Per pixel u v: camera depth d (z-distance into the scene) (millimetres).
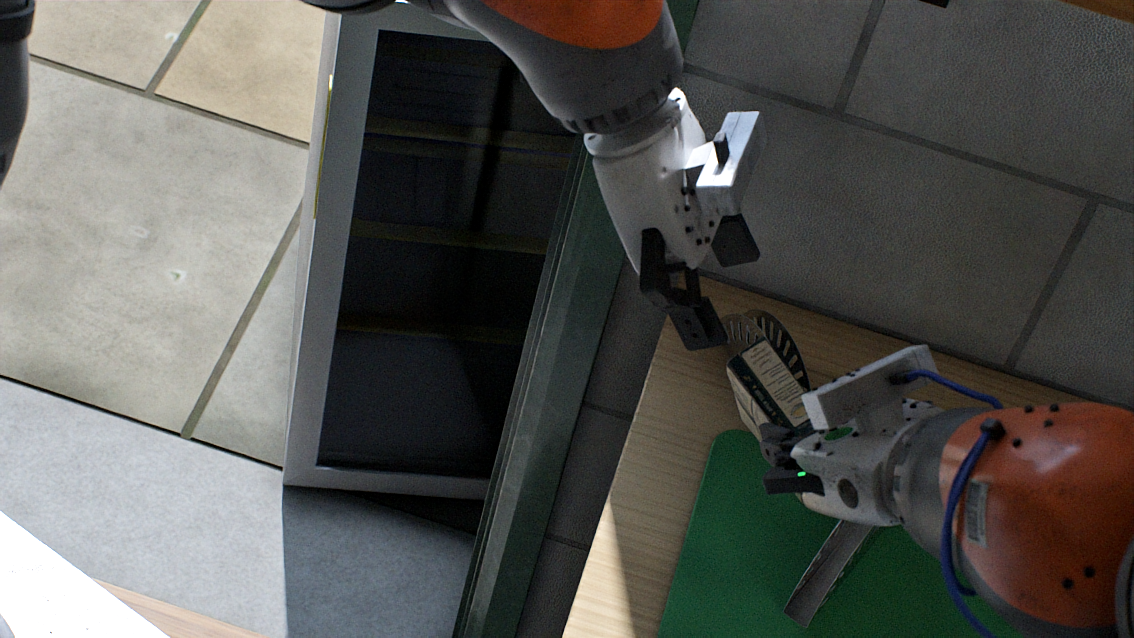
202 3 3396
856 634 1677
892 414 1390
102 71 3249
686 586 1679
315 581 2701
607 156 1409
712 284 1911
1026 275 1817
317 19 3415
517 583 2300
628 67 1354
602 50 1341
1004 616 1231
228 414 2854
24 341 2875
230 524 2736
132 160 3135
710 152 1421
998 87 1685
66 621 1643
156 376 2875
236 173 3155
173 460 2788
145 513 2725
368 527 2771
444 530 2790
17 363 2849
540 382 2063
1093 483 1153
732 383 1541
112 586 2639
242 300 2992
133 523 2711
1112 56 1636
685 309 1444
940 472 1263
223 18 3377
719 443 1783
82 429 2795
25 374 2839
